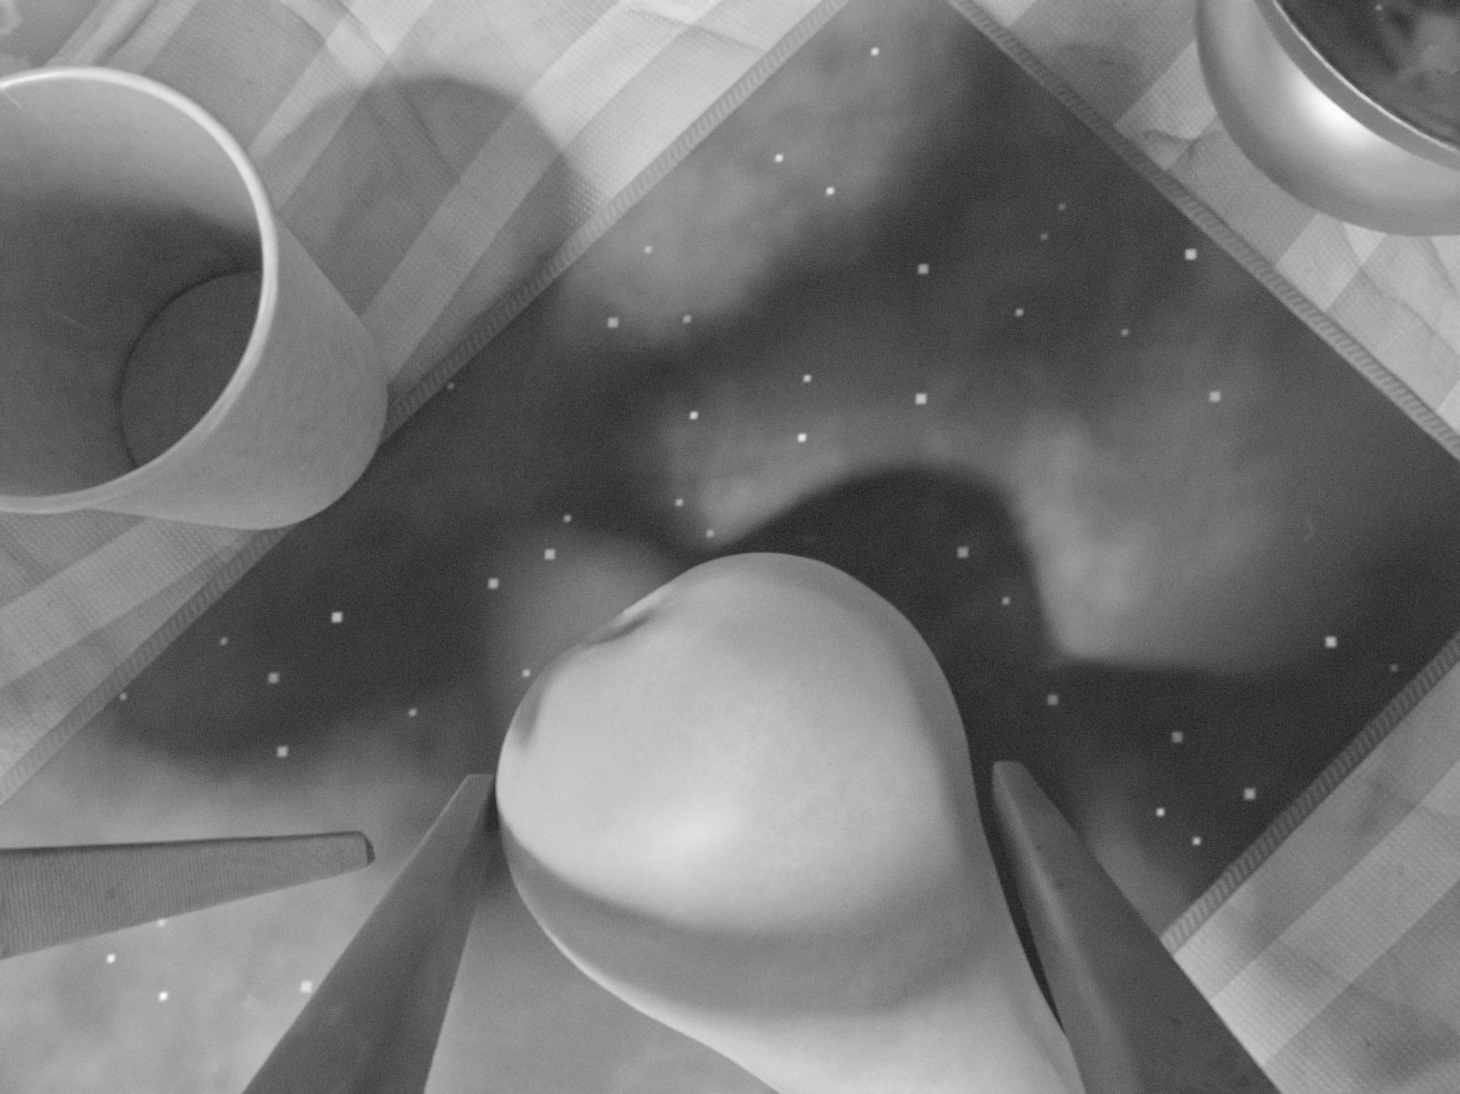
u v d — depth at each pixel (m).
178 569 0.223
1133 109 0.225
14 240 0.187
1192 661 0.210
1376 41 0.155
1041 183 0.222
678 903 0.146
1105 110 0.225
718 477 0.218
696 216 0.224
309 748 0.215
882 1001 0.156
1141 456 0.215
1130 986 0.128
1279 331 0.216
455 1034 0.208
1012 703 0.210
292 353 0.172
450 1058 0.207
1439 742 0.209
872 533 0.215
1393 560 0.210
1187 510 0.213
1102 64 0.226
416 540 0.219
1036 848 0.153
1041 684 0.210
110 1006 0.211
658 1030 0.206
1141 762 0.208
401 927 0.141
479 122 0.231
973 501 0.215
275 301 0.158
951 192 0.222
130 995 0.211
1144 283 0.218
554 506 0.218
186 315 0.220
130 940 0.212
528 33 0.233
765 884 0.145
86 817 0.215
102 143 0.180
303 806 0.214
